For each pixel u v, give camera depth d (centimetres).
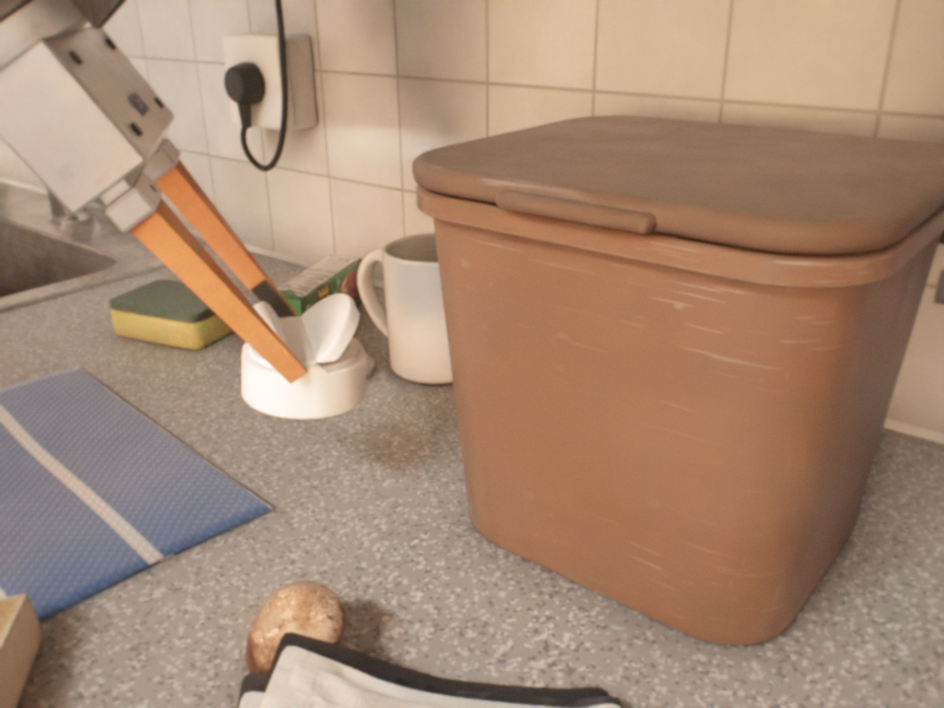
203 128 95.4
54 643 39.1
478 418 42.3
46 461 53.6
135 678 37.1
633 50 60.1
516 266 37.0
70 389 63.1
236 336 73.0
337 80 79.6
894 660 37.5
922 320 53.6
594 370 36.4
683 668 37.2
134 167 34.5
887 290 33.4
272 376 43.2
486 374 40.7
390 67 75.0
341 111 80.6
